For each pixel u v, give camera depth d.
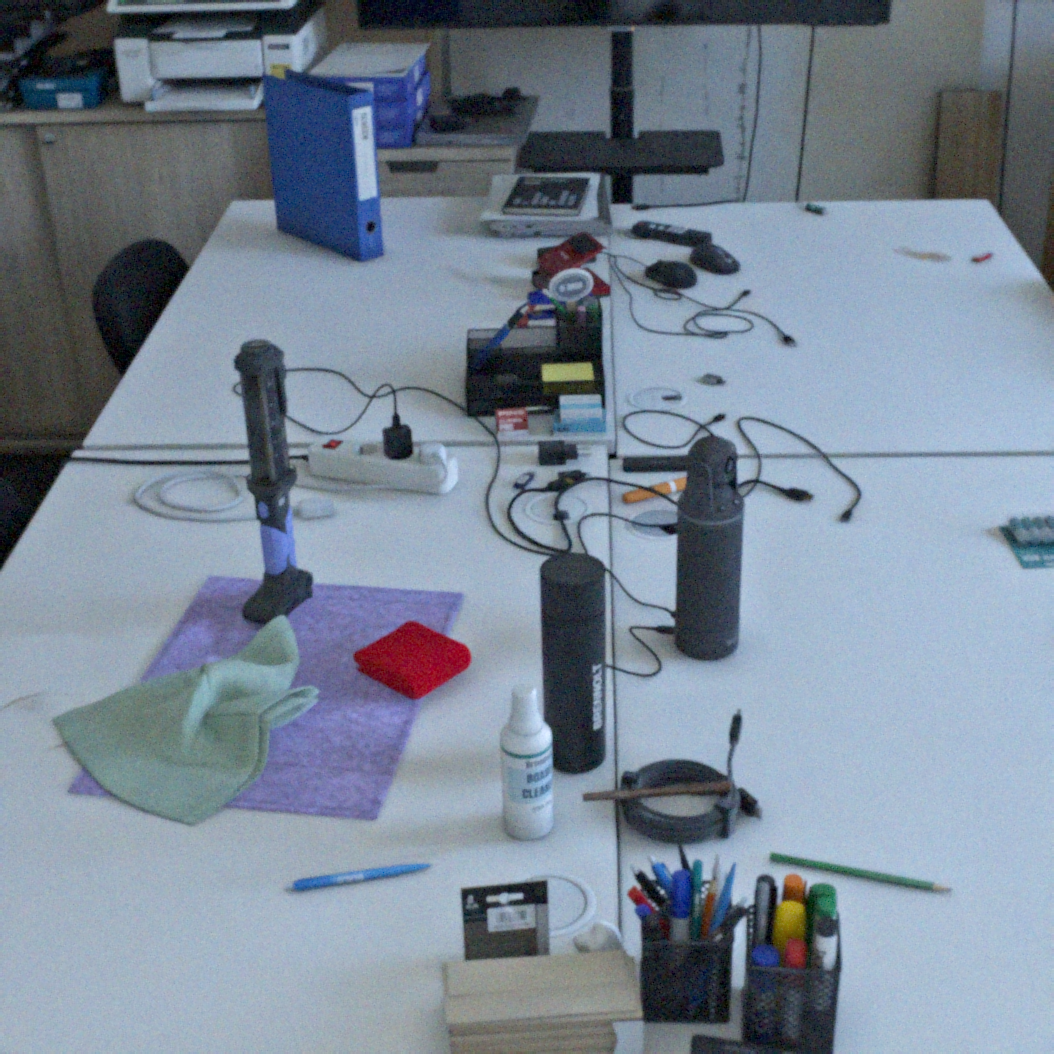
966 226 3.294
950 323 2.843
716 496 1.863
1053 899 1.569
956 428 2.474
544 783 1.618
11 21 3.643
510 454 2.416
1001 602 2.046
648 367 2.709
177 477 2.382
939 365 2.684
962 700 1.864
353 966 1.497
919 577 2.106
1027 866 1.612
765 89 4.061
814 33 3.680
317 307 2.944
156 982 1.485
